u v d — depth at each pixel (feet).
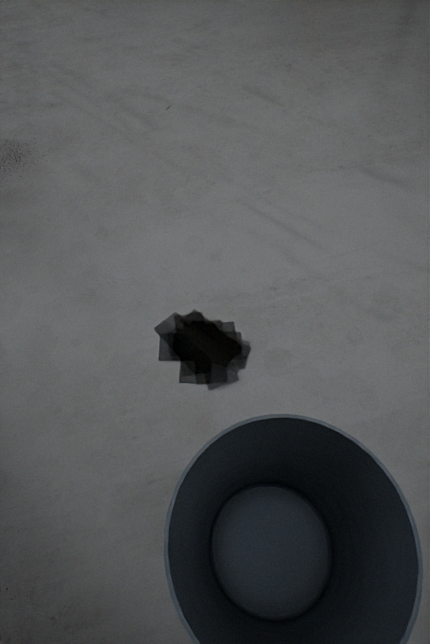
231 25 5.342
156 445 2.822
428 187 3.830
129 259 3.596
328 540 2.479
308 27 5.232
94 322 3.310
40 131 4.495
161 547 2.527
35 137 4.450
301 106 4.484
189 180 4.024
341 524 2.282
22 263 3.633
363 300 3.286
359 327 3.174
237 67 4.889
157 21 5.478
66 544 2.561
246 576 2.422
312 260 3.497
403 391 2.917
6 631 2.364
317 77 4.720
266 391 2.966
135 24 5.468
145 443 2.832
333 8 5.423
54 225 3.829
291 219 3.724
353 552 2.137
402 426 2.802
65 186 4.068
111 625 2.353
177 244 3.650
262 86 4.689
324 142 4.192
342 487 2.095
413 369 2.991
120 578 2.460
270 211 3.782
